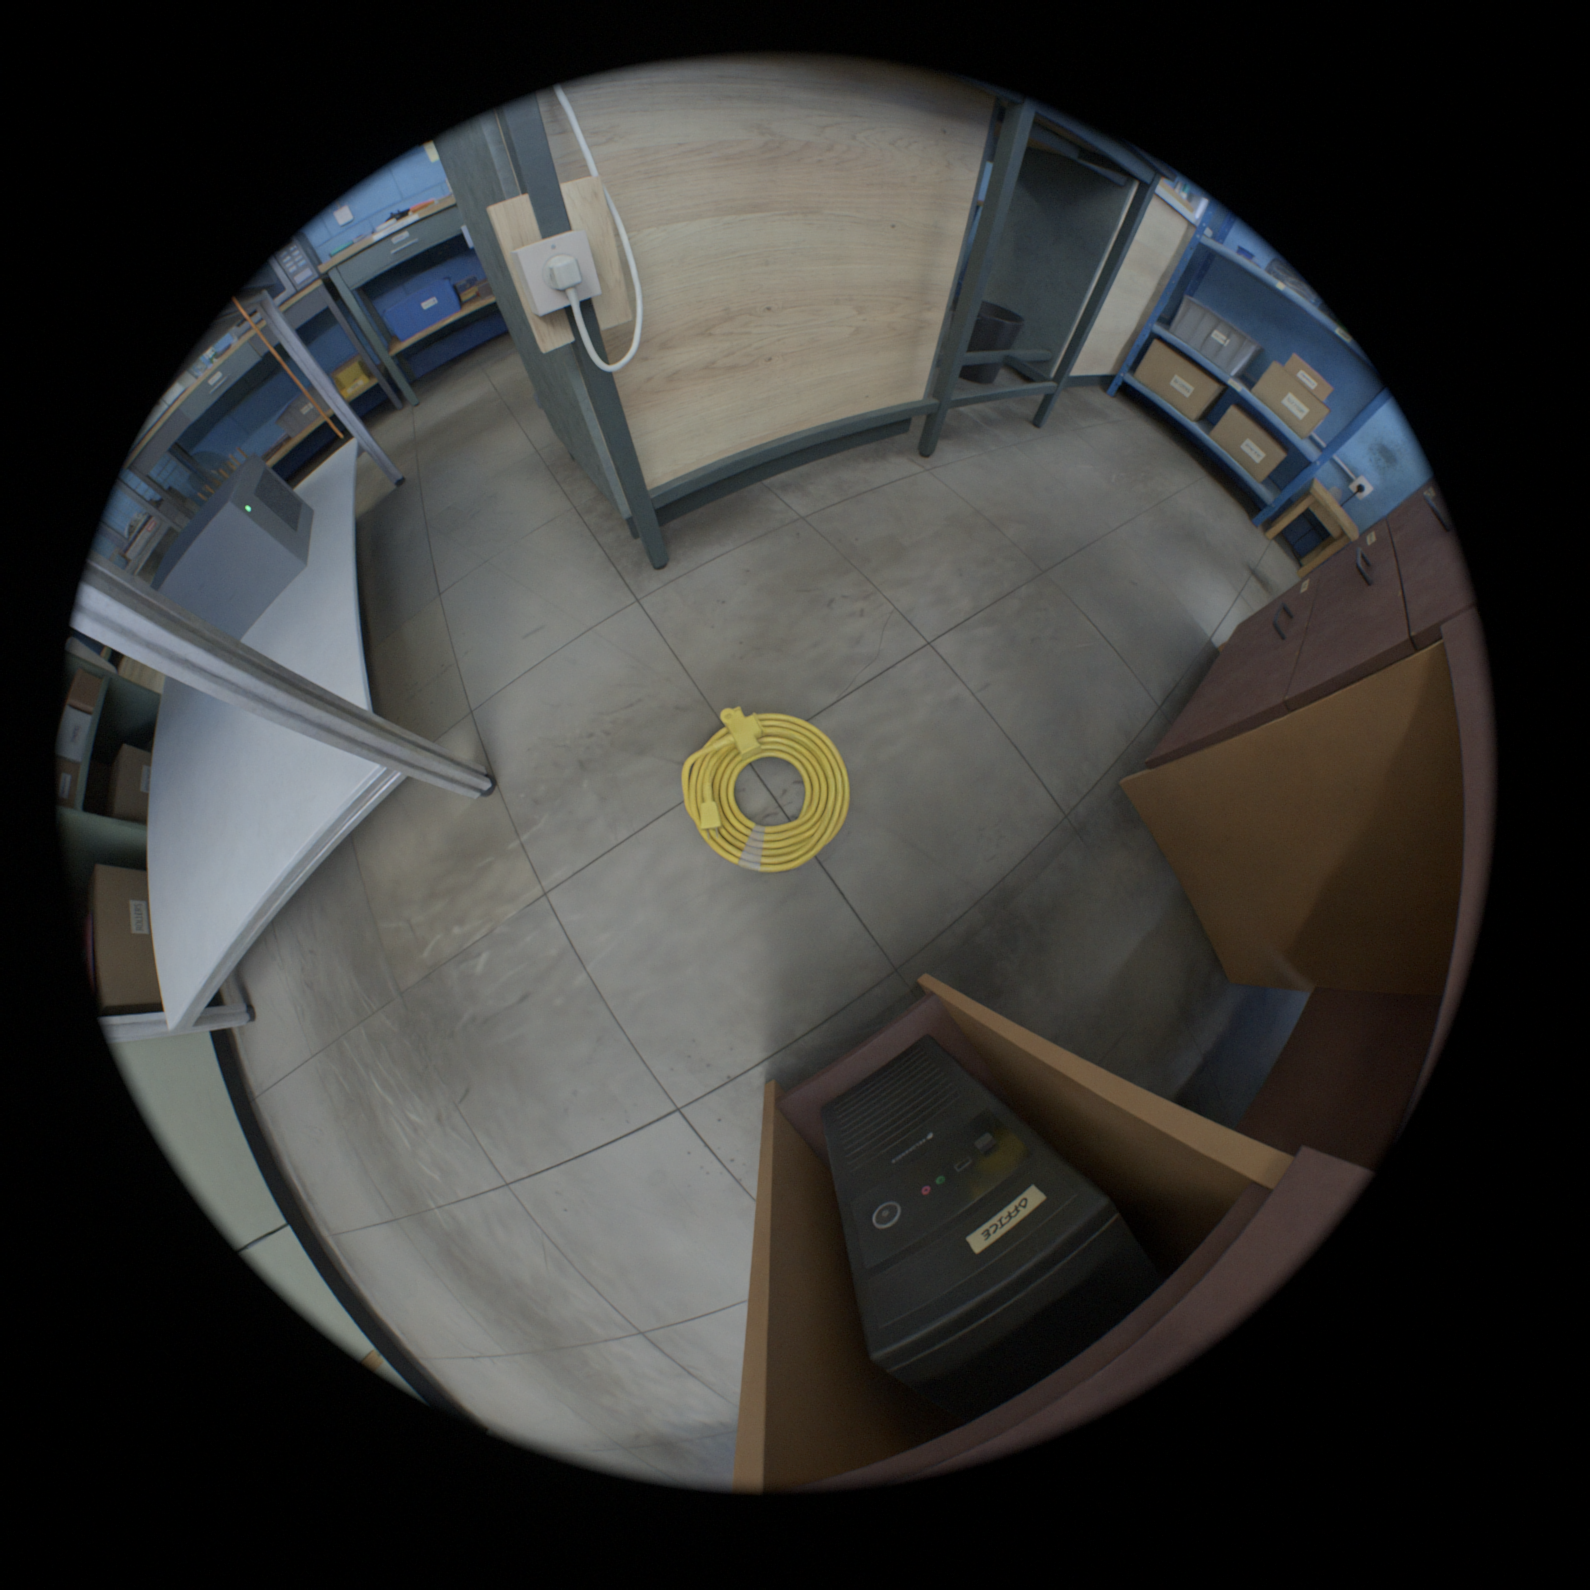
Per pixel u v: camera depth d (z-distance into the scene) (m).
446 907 0.583
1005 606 0.739
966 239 0.402
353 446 0.700
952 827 0.620
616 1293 0.385
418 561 0.815
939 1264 0.149
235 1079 0.407
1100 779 0.640
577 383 0.429
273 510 0.447
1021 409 0.998
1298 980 0.359
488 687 0.698
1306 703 0.271
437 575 0.794
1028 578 0.764
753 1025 0.542
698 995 0.554
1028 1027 0.528
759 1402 0.077
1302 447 0.583
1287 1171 0.050
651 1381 0.306
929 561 0.769
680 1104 0.506
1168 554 0.819
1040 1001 0.539
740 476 0.794
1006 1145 0.216
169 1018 0.264
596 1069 0.518
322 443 1.200
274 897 0.377
